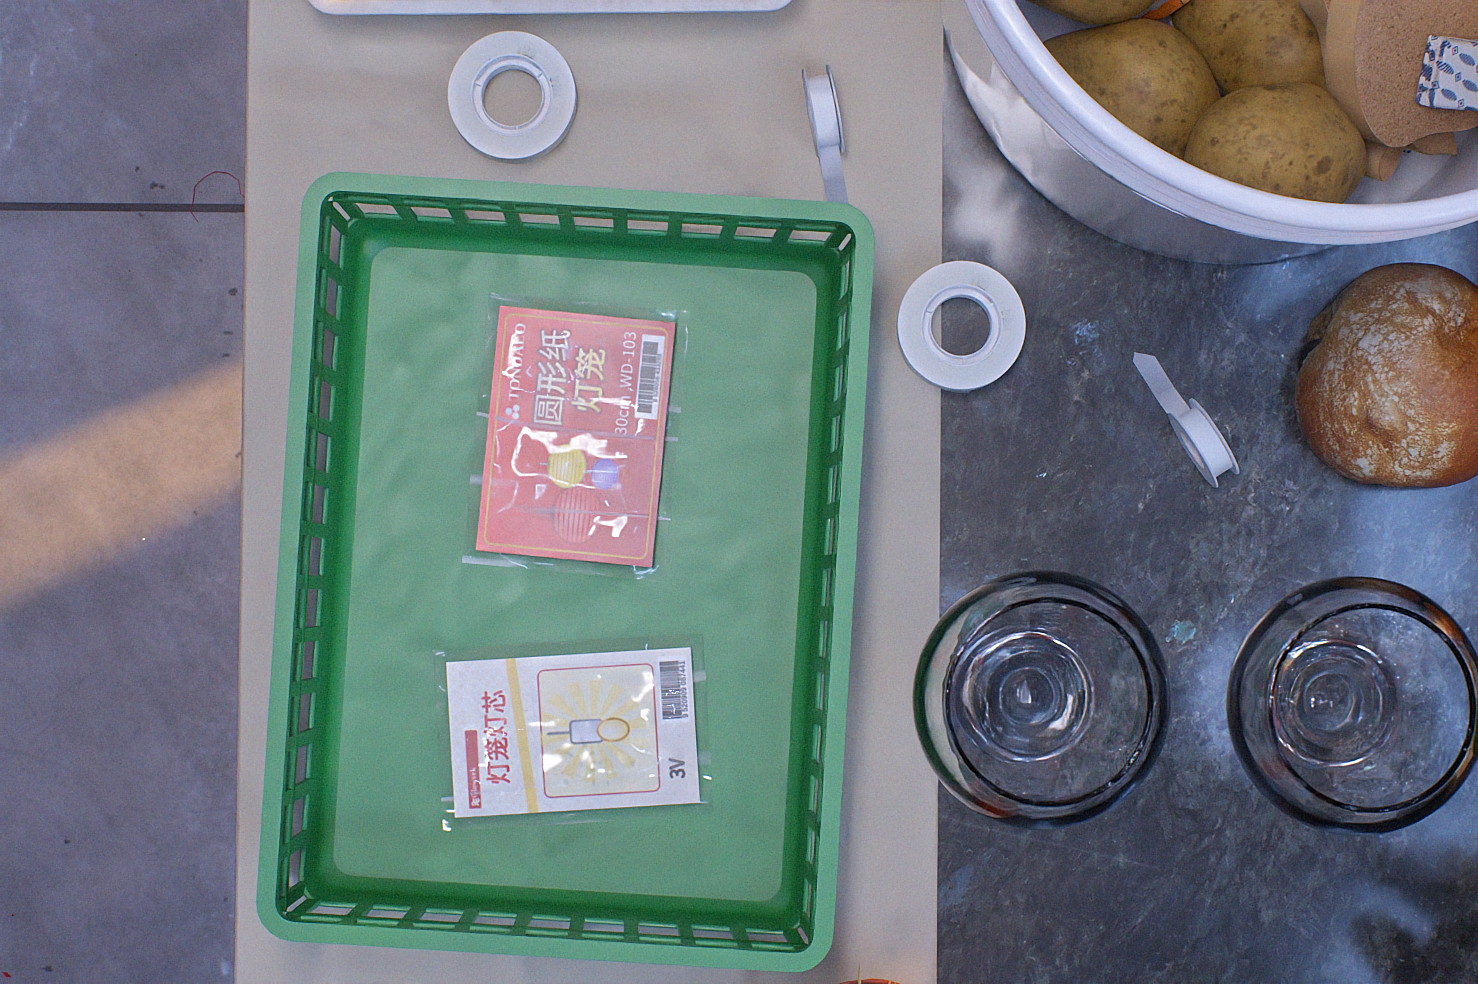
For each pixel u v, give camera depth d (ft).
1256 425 5.661
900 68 5.685
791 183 5.679
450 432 5.658
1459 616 5.651
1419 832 5.640
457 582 5.650
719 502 5.654
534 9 5.557
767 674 5.645
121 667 8.146
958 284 5.609
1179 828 5.641
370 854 5.636
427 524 5.654
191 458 8.162
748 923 5.572
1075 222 5.672
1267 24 5.458
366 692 5.645
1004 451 5.661
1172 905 5.637
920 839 5.644
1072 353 5.666
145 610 8.150
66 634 8.149
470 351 5.662
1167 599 5.653
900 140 5.681
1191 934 5.635
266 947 5.640
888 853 5.644
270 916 5.315
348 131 5.682
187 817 8.135
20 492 8.159
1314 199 5.223
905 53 5.685
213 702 8.143
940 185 5.678
